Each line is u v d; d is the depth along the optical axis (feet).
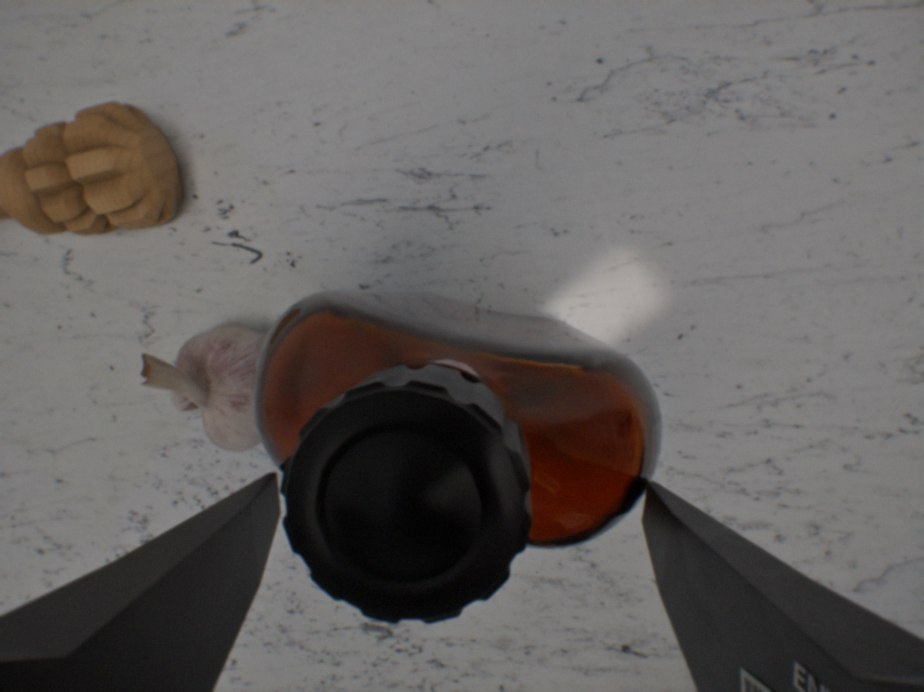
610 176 0.890
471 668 0.977
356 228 0.932
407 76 0.905
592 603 0.949
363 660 0.994
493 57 0.891
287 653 1.006
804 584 0.276
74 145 0.789
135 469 1.002
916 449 0.883
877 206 0.859
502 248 0.914
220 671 0.329
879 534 0.898
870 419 0.885
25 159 0.809
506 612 0.963
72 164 0.780
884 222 0.860
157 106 0.945
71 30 0.948
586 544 0.941
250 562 0.355
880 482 0.891
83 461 1.010
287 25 0.915
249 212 0.946
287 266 0.948
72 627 0.235
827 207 0.865
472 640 0.973
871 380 0.880
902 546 0.896
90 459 1.009
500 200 0.908
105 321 0.985
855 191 0.860
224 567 0.326
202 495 0.995
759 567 0.290
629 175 0.887
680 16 0.862
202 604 0.307
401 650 0.986
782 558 0.915
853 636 0.239
